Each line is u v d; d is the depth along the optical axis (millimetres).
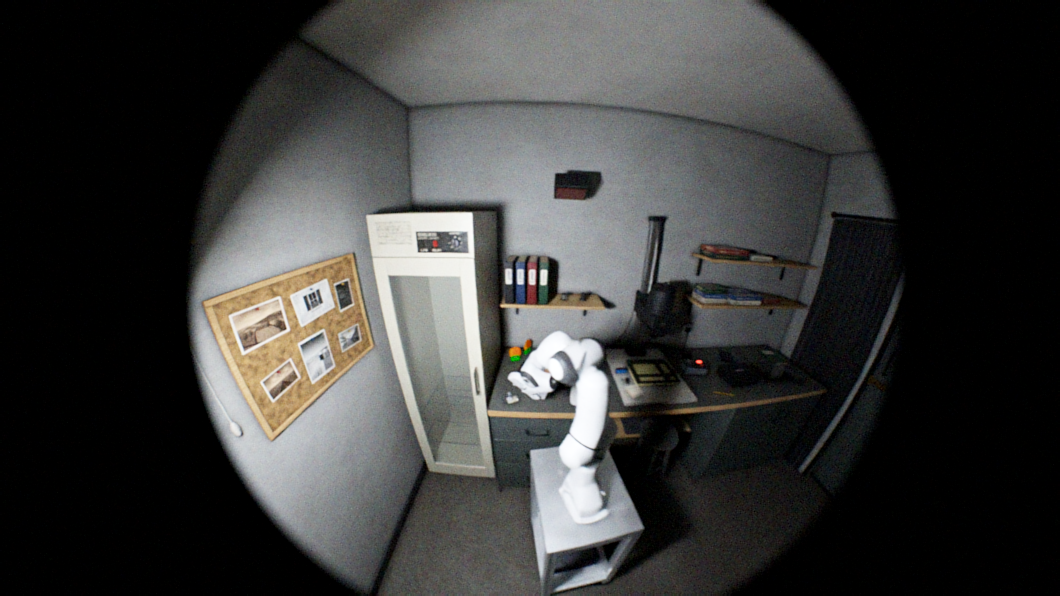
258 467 499
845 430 1220
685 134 1369
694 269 1659
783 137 1303
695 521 1290
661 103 1200
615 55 814
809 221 1529
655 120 1347
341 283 924
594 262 1642
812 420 1422
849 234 1234
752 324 1815
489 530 1283
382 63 810
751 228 1558
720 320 1797
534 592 965
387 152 1181
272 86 503
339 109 803
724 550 1079
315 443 741
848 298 1253
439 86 1081
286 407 635
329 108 752
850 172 1214
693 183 1468
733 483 1507
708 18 529
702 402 1285
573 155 1423
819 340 1457
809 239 1575
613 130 1372
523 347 1849
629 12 571
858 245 1171
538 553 1084
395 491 1226
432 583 953
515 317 1771
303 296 735
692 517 1319
